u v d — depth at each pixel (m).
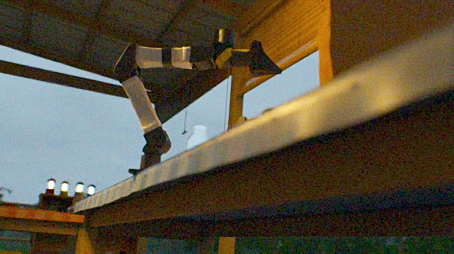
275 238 11.633
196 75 4.682
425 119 0.476
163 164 1.065
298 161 0.678
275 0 3.298
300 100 0.574
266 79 3.226
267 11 3.386
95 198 1.837
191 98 4.618
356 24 0.921
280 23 3.220
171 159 1.017
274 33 3.265
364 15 0.926
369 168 0.538
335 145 0.604
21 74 5.230
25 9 4.687
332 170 0.601
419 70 0.400
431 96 0.445
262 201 0.753
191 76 4.757
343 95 0.495
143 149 1.370
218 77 4.095
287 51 3.037
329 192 0.598
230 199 0.864
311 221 1.677
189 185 1.080
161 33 4.720
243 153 0.685
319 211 1.544
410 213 1.271
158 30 4.677
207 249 2.501
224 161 0.739
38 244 4.893
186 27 4.521
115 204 1.802
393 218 1.323
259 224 2.018
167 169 1.024
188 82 4.867
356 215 1.466
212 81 4.229
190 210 1.045
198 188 1.024
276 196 0.716
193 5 4.173
